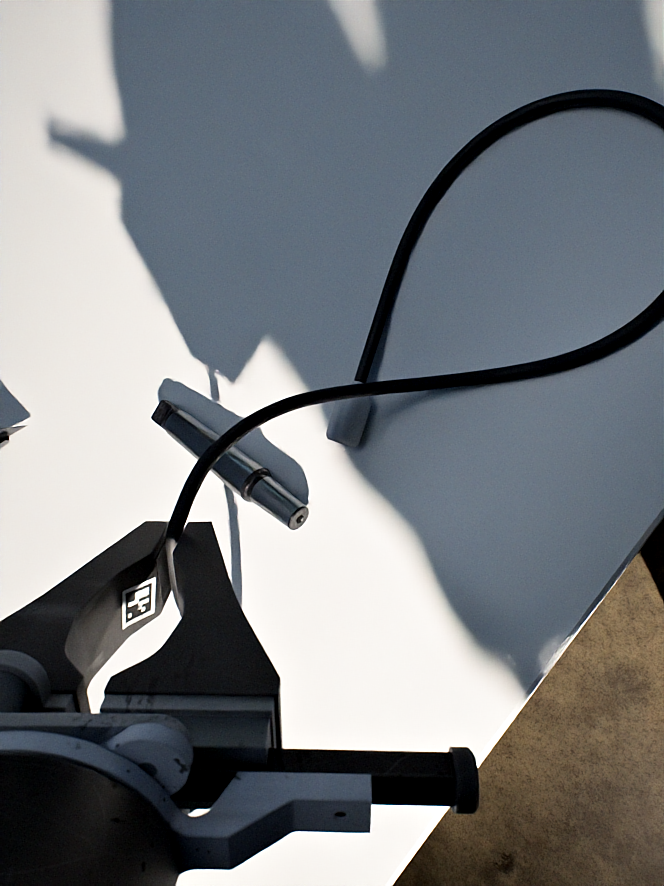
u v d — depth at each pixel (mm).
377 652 246
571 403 223
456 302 251
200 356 320
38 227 412
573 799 887
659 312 208
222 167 332
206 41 354
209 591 176
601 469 214
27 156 432
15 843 95
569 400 223
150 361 339
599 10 239
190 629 161
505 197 247
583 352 218
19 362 401
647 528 205
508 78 254
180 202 345
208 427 310
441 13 276
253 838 122
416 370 256
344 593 257
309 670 260
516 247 242
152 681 144
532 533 223
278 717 143
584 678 902
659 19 227
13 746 110
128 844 105
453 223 257
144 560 192
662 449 206
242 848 121
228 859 120
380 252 273
